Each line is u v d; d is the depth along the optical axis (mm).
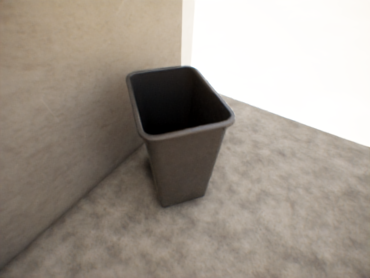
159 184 704
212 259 733
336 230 817
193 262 724
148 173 1007
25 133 569
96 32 620
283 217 852
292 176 1007
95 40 629
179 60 1098
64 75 593
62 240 770
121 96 836
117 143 949
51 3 491
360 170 1042
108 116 822
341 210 880
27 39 481
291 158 1094
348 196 930
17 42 467
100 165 911
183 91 869
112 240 774
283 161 1077
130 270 703
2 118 506
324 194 936
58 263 715
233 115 565
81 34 584
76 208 865
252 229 814
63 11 520
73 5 534
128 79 705
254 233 802
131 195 916
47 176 693
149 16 776
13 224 662
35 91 544
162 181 688
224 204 892
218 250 755
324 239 790
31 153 609
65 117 655
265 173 1018
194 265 718
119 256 734
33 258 725
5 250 680
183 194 824
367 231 816
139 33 771
